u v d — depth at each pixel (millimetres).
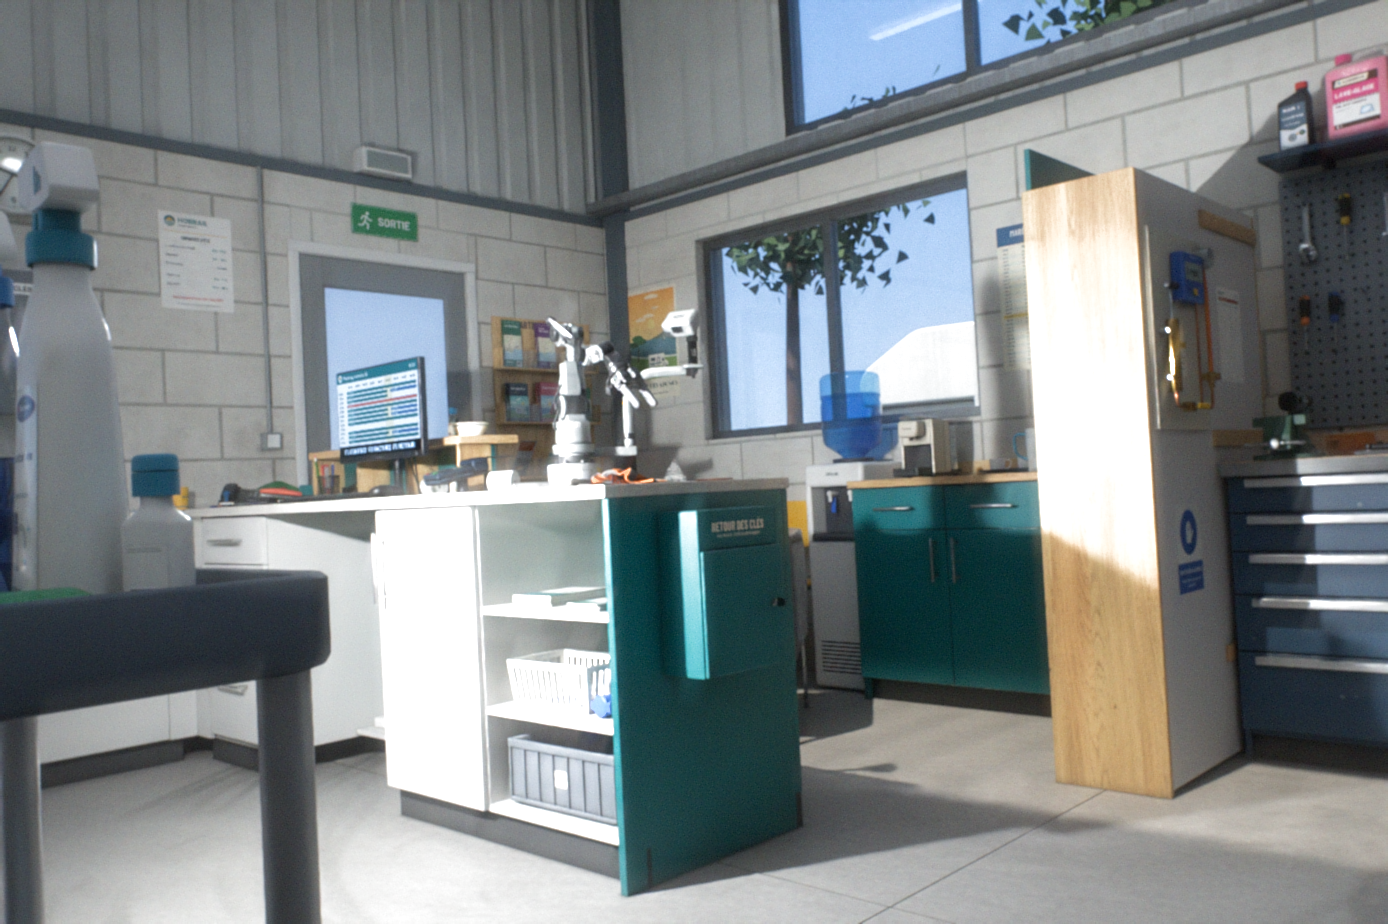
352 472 4519
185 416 4626
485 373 5729
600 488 2528
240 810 3398
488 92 5901
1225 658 3378
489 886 2619
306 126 5140
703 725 2710
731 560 2602
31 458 598
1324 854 2551
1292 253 3896
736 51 5724
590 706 2757
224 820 3296
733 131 5747
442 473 3496
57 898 2689
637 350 6188
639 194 5986
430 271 5525
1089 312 3161
